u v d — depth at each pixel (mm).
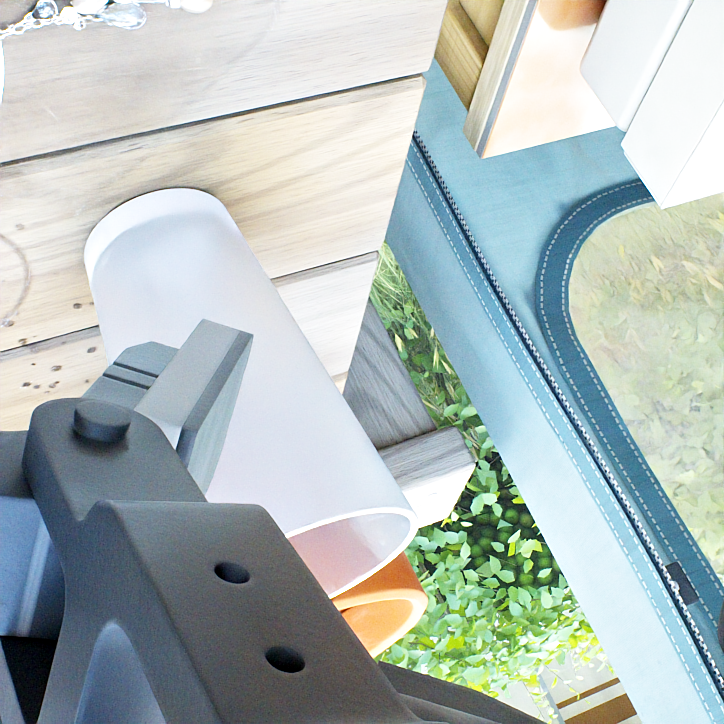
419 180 748
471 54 728
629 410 3551
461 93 755
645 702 653
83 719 78
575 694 5744
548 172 895
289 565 75
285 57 373
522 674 3121
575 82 717
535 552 3283
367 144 433
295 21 360
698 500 3156
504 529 3298
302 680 63
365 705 63
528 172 890
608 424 777
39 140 358
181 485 92
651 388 3675
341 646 68
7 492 92
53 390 493
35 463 92
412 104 423
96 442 94
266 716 59
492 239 847
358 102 409
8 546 93
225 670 62
